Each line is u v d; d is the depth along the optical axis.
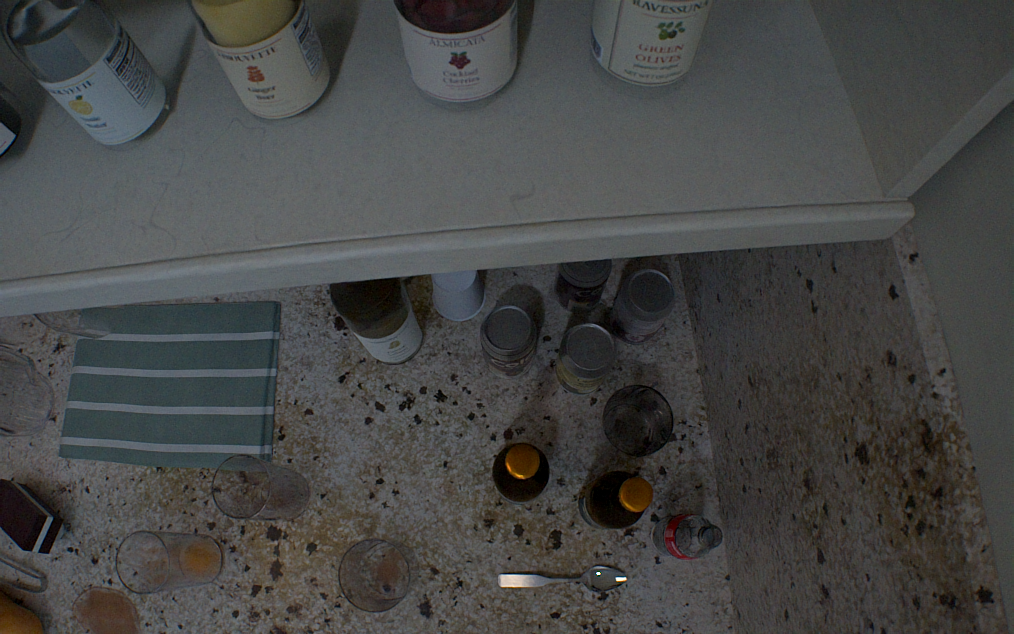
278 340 0.839
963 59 0.262
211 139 0.371
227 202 0.356
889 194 0.344
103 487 0.779
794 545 0.544
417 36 0.316
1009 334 0.295
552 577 0.738
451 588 0.737
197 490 0.778
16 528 0.698
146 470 0.787
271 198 0.355
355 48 0.390
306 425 0.805
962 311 0.333
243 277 0.350
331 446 0.795
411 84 0.379
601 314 0.845
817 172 0.354
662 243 0.356
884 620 0.391
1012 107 0.276
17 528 0.697
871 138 0.353
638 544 0.748
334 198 0.354
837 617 0.460
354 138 0.367
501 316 0.722
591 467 0.781
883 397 0.395
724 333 0.710
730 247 0.368
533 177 0.355
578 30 0.391
